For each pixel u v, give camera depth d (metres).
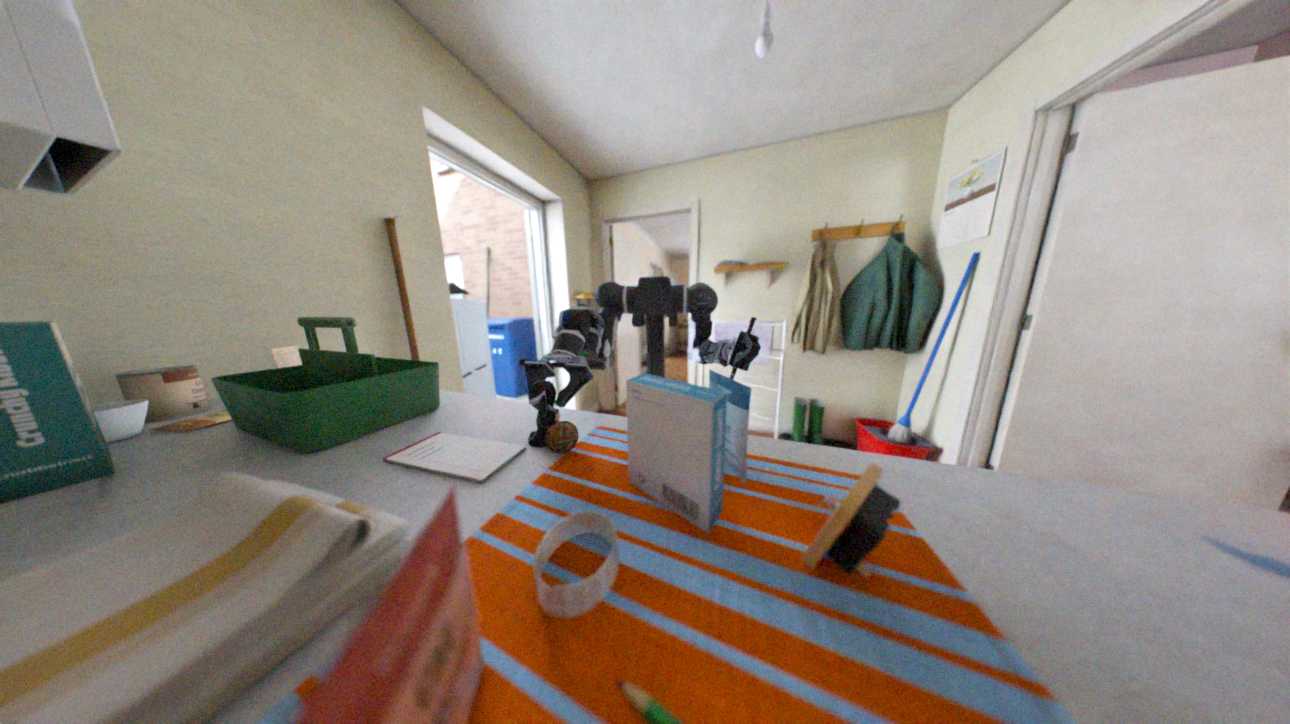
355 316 0.829
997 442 1.194
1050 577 0.188
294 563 0.163
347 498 0.275
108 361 0.497
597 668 0.141
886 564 0.196
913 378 1.598
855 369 1.767
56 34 0.276
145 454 0.366
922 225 1.528
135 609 0.144
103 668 0.120
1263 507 0.936
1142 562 0.198
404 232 0.948
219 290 0.604
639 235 3.536
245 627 0.135
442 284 1.082
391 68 0.894
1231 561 0.198
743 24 0.981
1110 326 0.997
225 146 0.605
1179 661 0.143
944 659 0.143
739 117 1.461
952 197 1.361
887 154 1.526
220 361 0.608
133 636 0.132
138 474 0.321
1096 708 0.127
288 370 0.493
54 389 0.291
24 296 0.436
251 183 0.639
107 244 0.493
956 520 0.238
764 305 1.890
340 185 0.787
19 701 0.110
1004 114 1.126
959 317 1.303
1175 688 0.133
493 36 1.013
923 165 1.483
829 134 1.600
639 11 0.934
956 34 1.026
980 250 1.209
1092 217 0.969
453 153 1.270
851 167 1.591
